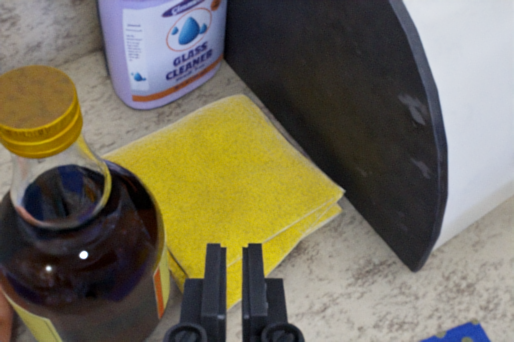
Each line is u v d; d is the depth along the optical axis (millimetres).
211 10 407
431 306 373
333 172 413
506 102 337
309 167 406
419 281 382
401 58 301
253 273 177
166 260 307
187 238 360
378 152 356
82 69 466
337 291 373
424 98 300
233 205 377
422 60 295
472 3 316
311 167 407
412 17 299
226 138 404
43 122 194
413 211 352
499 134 344
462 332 363
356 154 378
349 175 396
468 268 392
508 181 383
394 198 363
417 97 304
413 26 293
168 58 409
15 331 339
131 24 371
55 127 196
